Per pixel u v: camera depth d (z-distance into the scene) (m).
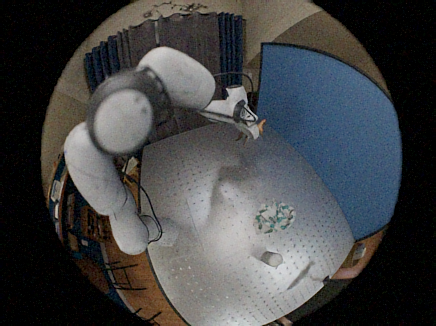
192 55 0.969
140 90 0.078
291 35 0.533
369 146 0.212
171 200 0.623
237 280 0.313
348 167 0.397
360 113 0.224
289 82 0.644
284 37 0.606
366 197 0.227
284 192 0.627
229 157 0.835
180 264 0.372
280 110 0.876
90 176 0.087
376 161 0.162
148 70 0.087
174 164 0.809
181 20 0.501
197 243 0.450
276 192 0.633
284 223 0.488
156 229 0.326
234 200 0.621
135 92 0.074
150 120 0.107
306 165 0.750
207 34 0.799
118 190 0.161
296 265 0.310
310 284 0.167
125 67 0.665
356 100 0.218
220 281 0.313
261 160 0.805
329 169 0.563
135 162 1.362
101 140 0.065
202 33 0.767
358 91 0.175
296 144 0.839
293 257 0.352
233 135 1.003
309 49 0.311
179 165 0.801
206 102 0.238
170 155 0.871
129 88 0.067
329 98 0.404
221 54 1.069
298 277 0.246
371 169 0.205
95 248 0.419
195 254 0.419
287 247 0.403
